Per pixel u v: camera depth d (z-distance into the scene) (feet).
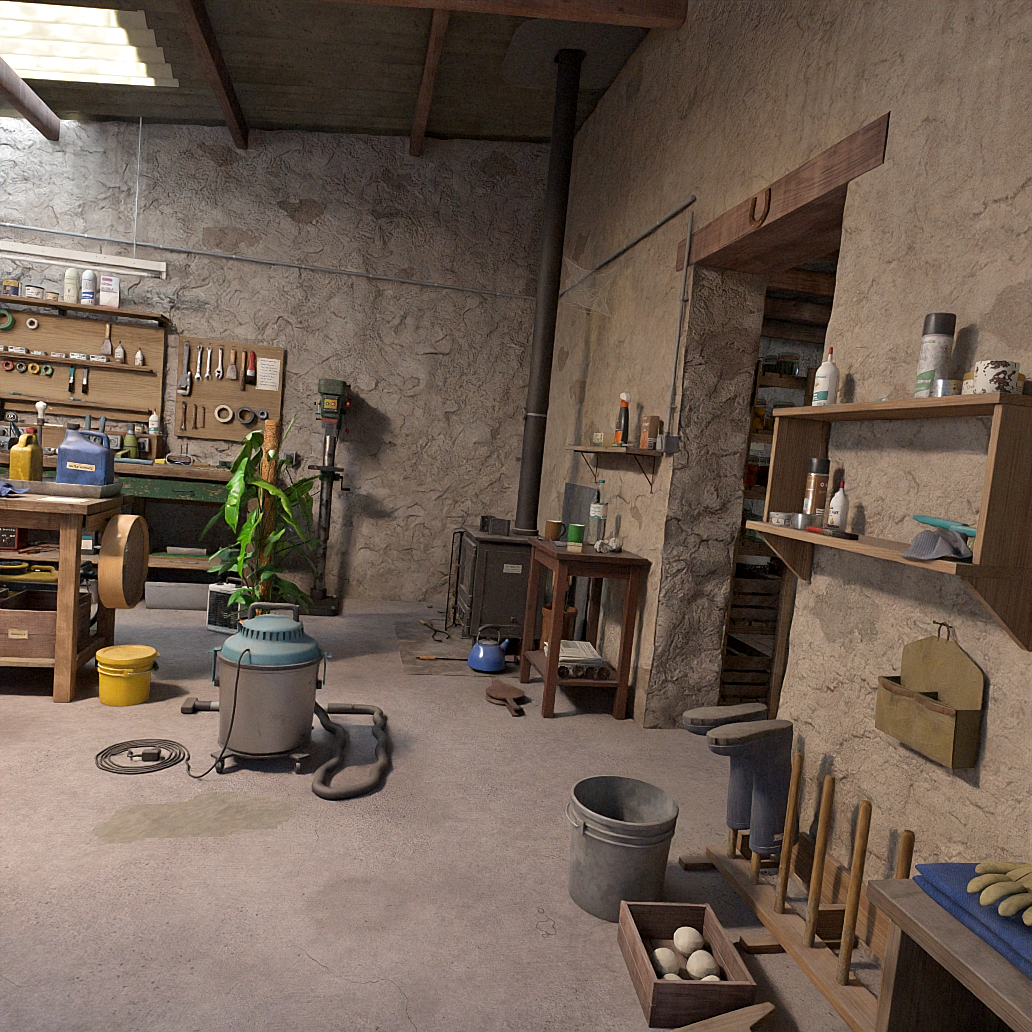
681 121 11.081
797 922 6.137
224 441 16.819
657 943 5.901
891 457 6.214
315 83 14.534
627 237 13.049
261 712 8.159
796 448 6.962
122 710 9.682
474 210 17.423
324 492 16.487
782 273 12.862
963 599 5.353
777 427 6.906
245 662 8.109
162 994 4.946
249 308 16.670
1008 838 4.833
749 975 5.185
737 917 6.412
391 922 5.911
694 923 5.975
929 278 5.926
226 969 5.229
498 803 8.089
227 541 17.101
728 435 10.661
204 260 16.346
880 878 5.948
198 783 7.904
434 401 17.667
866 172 6.749
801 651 7.218
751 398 10.674
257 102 15.356
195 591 15.176
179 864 6.422
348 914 5.961
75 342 15.897
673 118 11.360
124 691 9.787
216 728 9.388
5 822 6.819
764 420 11.298
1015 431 4.534
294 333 16.929
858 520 6.535
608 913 6.177
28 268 15.719
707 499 10.660
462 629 14.939
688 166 10.716
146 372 16.232
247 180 16.415
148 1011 4.793
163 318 15.801
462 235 17.411
